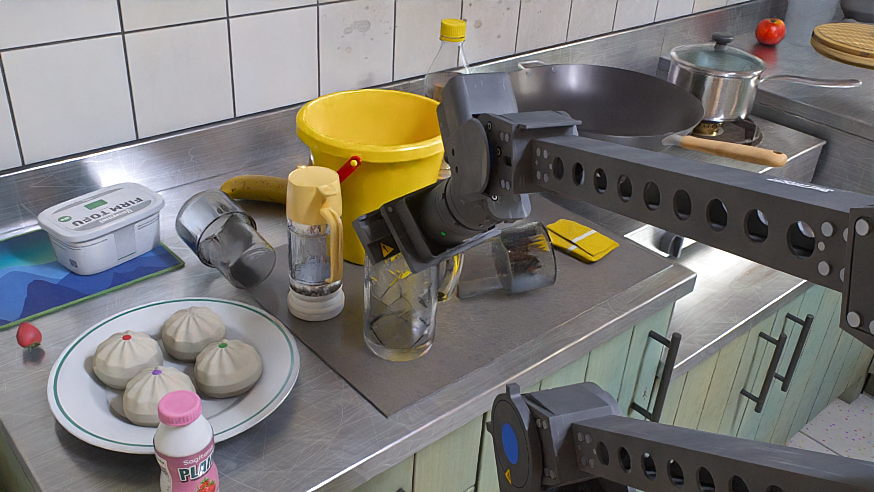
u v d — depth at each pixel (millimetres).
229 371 777
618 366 1068
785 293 1327
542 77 1477
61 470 710
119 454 729
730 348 1324
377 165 915
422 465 850
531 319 940
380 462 758
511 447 599
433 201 722
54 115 1031
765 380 1405
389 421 786
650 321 1075
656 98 1447
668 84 1437
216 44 1138
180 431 637
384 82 1372
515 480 600
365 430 774
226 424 745
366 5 1280
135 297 939
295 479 716
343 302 930
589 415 563
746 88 1515
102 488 695
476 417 882
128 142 1121
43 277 958
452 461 888
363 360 858
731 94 1512
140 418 735
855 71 1868
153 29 1072
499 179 591
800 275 337
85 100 1049
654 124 1419
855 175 1619
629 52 1796
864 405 2113
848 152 1616
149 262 999
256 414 752
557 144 530
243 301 944
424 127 1045
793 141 1602
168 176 1166
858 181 1618
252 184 1134
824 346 1701
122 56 1057
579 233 1092
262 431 765
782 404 1674
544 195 1227
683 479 483
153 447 714
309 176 855
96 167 1089
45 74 1003
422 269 735
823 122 1641
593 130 1459
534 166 567
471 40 1466
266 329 872
